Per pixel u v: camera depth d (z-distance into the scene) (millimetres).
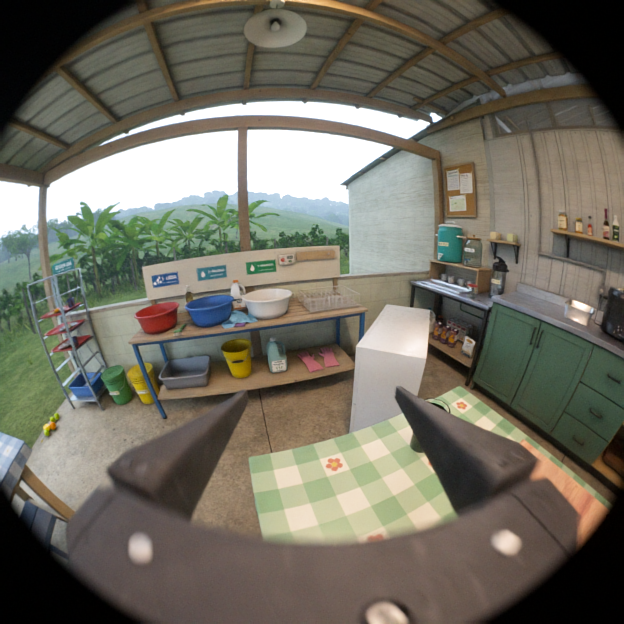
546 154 822
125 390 1526
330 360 1946
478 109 1226
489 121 1245
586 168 500
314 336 2247
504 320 1289
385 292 2356
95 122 818
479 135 1424
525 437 397
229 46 709
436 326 2217
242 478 1045
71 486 525
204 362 1821
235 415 113
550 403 841
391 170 3040
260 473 454
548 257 1155
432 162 2124
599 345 505
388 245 3583
